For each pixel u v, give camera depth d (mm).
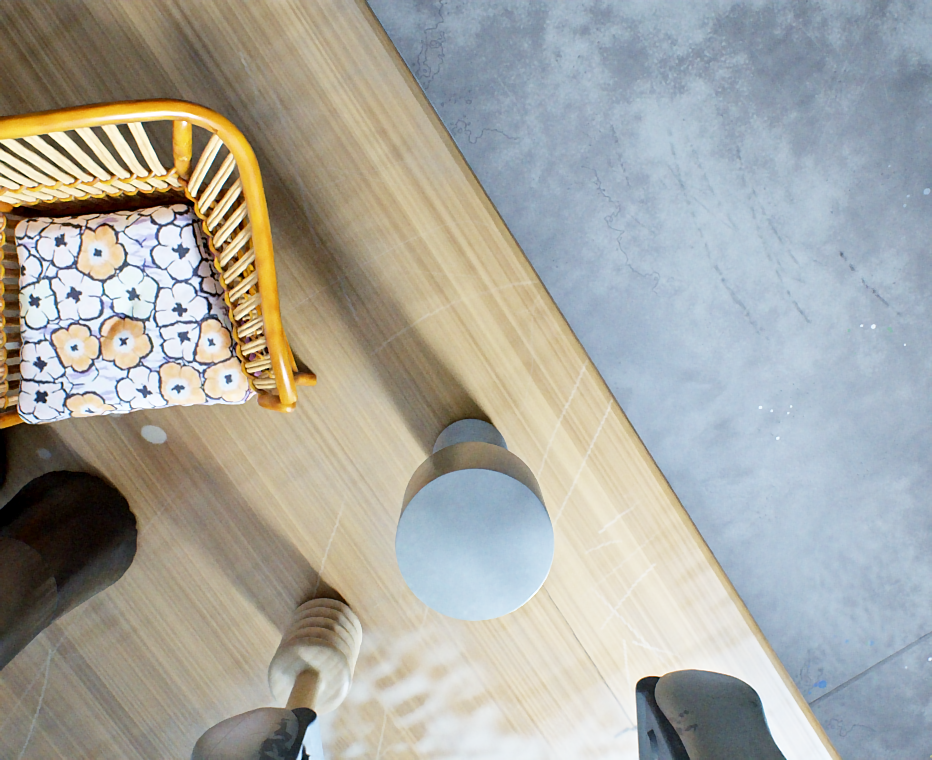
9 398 187
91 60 204
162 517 224
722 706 89
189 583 227
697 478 1163
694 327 1128
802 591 1194
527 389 220
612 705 236
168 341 179
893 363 1142
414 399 220
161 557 226
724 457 1159
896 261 1119
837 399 1149
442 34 1060
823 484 1169
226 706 233
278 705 233
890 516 1178
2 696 231
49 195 175
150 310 178
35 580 180
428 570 159
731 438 1155
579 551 228
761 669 235
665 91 1077
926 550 1188
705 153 1091
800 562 1187
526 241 1105
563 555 228
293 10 203
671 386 1141
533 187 1094
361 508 225
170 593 227
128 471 222
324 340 217
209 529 225
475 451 167
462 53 1064
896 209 1108
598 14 1060
